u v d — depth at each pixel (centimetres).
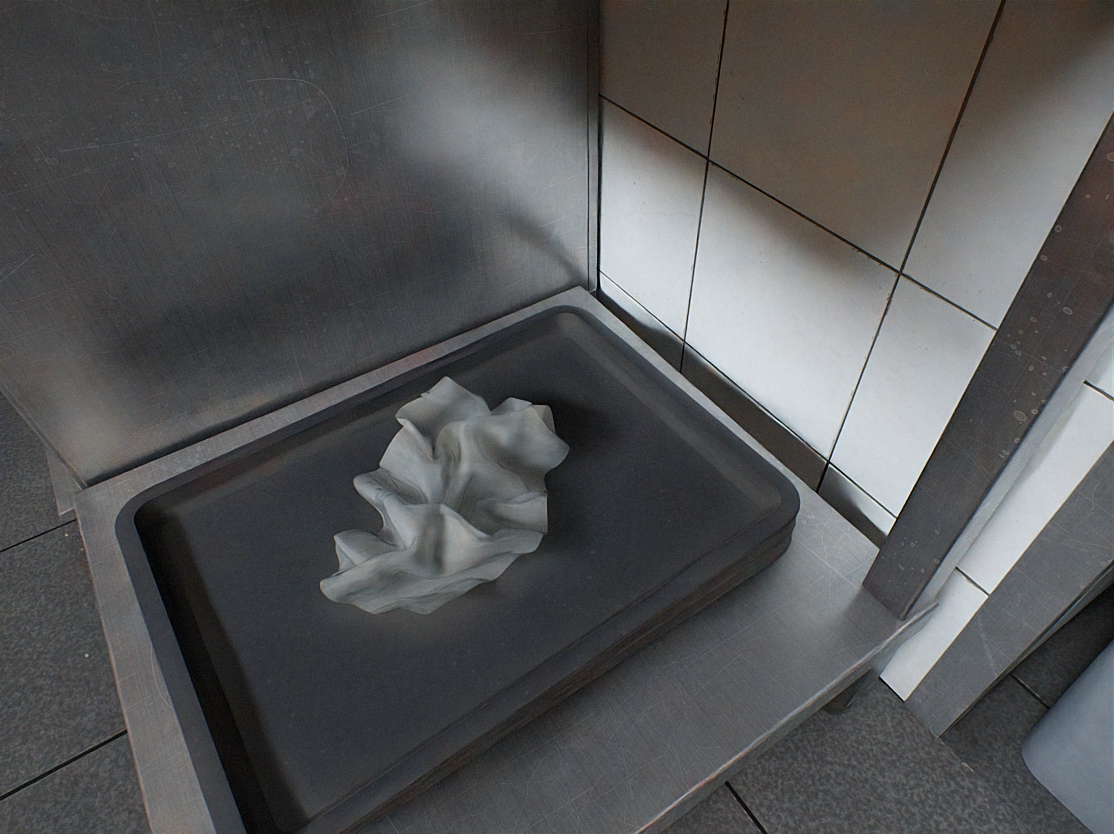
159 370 61.5
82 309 55.0
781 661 51.7
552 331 69.1
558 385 64.8
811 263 56.0
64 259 52.2
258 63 51.4
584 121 70.0
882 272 50.7
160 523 55.1
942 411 51.3
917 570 49.8
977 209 43.0
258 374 67.1
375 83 56.8
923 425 53.3
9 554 83.1
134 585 49.4
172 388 63.1
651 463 58.4
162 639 46.6
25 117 46.0
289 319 65.4
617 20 63.3
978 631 57.0
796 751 66.7
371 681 46.5
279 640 48.5
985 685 58.9
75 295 54.1
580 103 68.5
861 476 61.3
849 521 65.2
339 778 42.5
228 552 53.4
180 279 57.7
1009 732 67.6
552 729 48.8
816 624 53.6
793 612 54.3
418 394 63.7
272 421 68.9
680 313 74.0
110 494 63.2
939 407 51.4
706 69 56.8
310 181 58.7
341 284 66.1
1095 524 44.8
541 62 63.6
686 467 58.1
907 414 54.2
